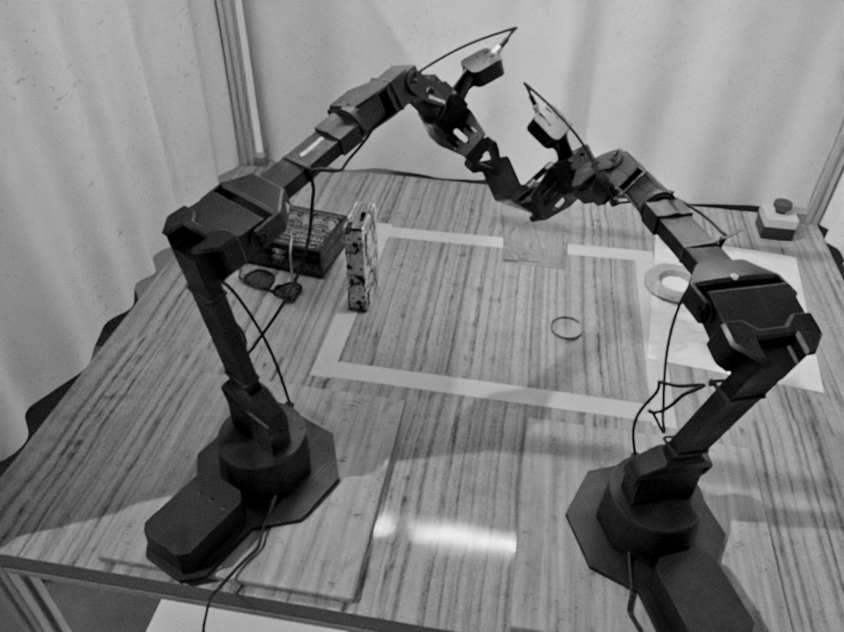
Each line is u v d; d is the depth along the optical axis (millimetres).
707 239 799
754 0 1430
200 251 750
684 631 855
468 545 998
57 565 967
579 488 1051
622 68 1568
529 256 1537
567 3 1491
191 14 1506
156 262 2422
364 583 951
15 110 1037
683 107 1603
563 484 1067
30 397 1170
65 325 1179
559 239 1590
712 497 1056
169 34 1428
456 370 1265
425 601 934
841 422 1194
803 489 1087
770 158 1648
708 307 703
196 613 1613
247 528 986
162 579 948
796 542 1016
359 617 922
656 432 1167
